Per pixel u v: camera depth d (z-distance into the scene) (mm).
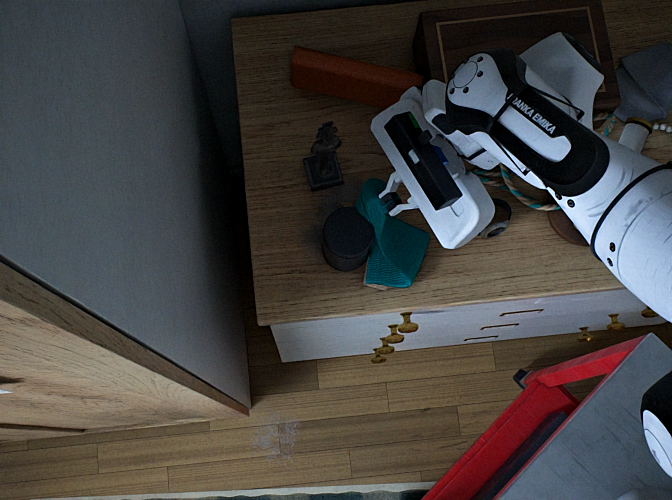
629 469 1300
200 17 1443
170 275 963
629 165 802
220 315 1535
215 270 1524
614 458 1303
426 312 1480
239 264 2206
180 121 1211
